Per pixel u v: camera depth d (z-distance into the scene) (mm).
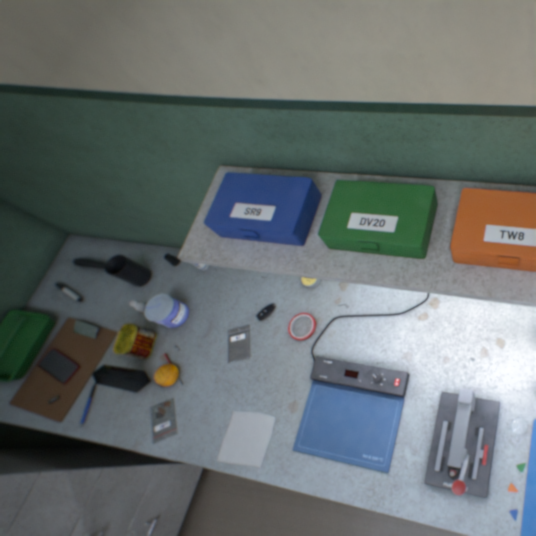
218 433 1114
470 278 648
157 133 775
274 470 1053
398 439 1032
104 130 805
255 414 1117
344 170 765
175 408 1162
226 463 1080
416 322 1142
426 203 654
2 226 1305
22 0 561
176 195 1009
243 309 1249
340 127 654
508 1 423
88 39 597
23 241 1359
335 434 1057
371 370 1080
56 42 617
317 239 723
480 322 1112
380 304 1180
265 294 1256
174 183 951
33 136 887
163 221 1188
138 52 597
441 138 632
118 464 1448
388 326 1151
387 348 1127
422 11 451
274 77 584
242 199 720
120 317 1311
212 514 1821
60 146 902
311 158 750
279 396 1126
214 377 1179
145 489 1538
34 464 1254
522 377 1040
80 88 702
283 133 697
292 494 1798
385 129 638
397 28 475
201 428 1128
